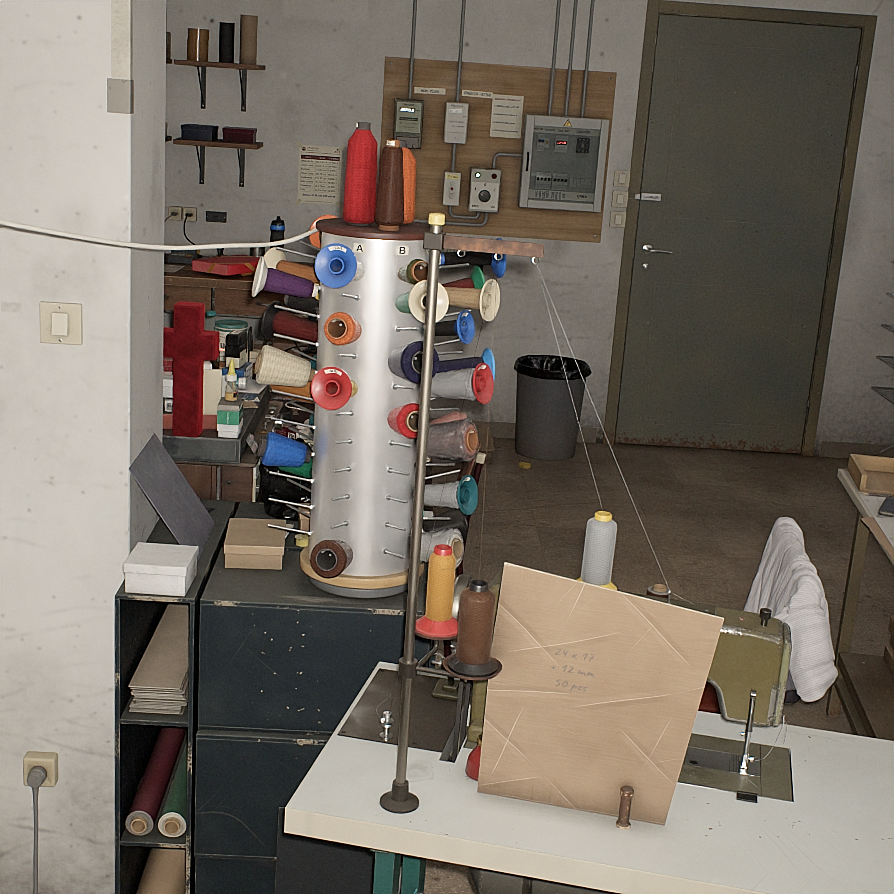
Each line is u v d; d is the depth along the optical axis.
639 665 1.883
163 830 2.697
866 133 6.573
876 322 6.833
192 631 2.555
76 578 2.711
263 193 6.591
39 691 2.778
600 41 6.428
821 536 5.747
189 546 2.635
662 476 6.467
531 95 6.473
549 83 6.459
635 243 6.705
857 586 3.955
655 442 6.986
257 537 2.741
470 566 5.115
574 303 6.774
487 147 6.536
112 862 2.891
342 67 6.436
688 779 2.122
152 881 2.847
